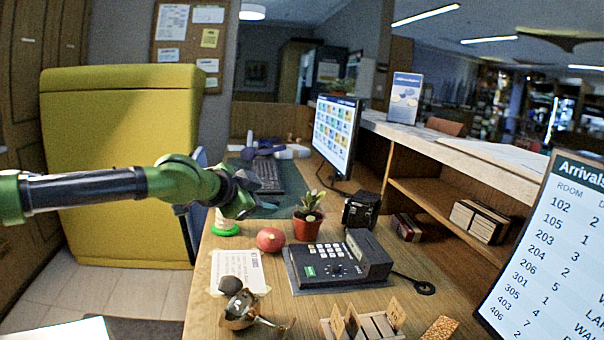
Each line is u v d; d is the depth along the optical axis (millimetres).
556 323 217
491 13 3170
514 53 5180
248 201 411
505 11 2924
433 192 783
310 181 1233
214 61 1798
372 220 759
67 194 226
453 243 769
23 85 1004
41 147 1233
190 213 859
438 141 661
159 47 1687
